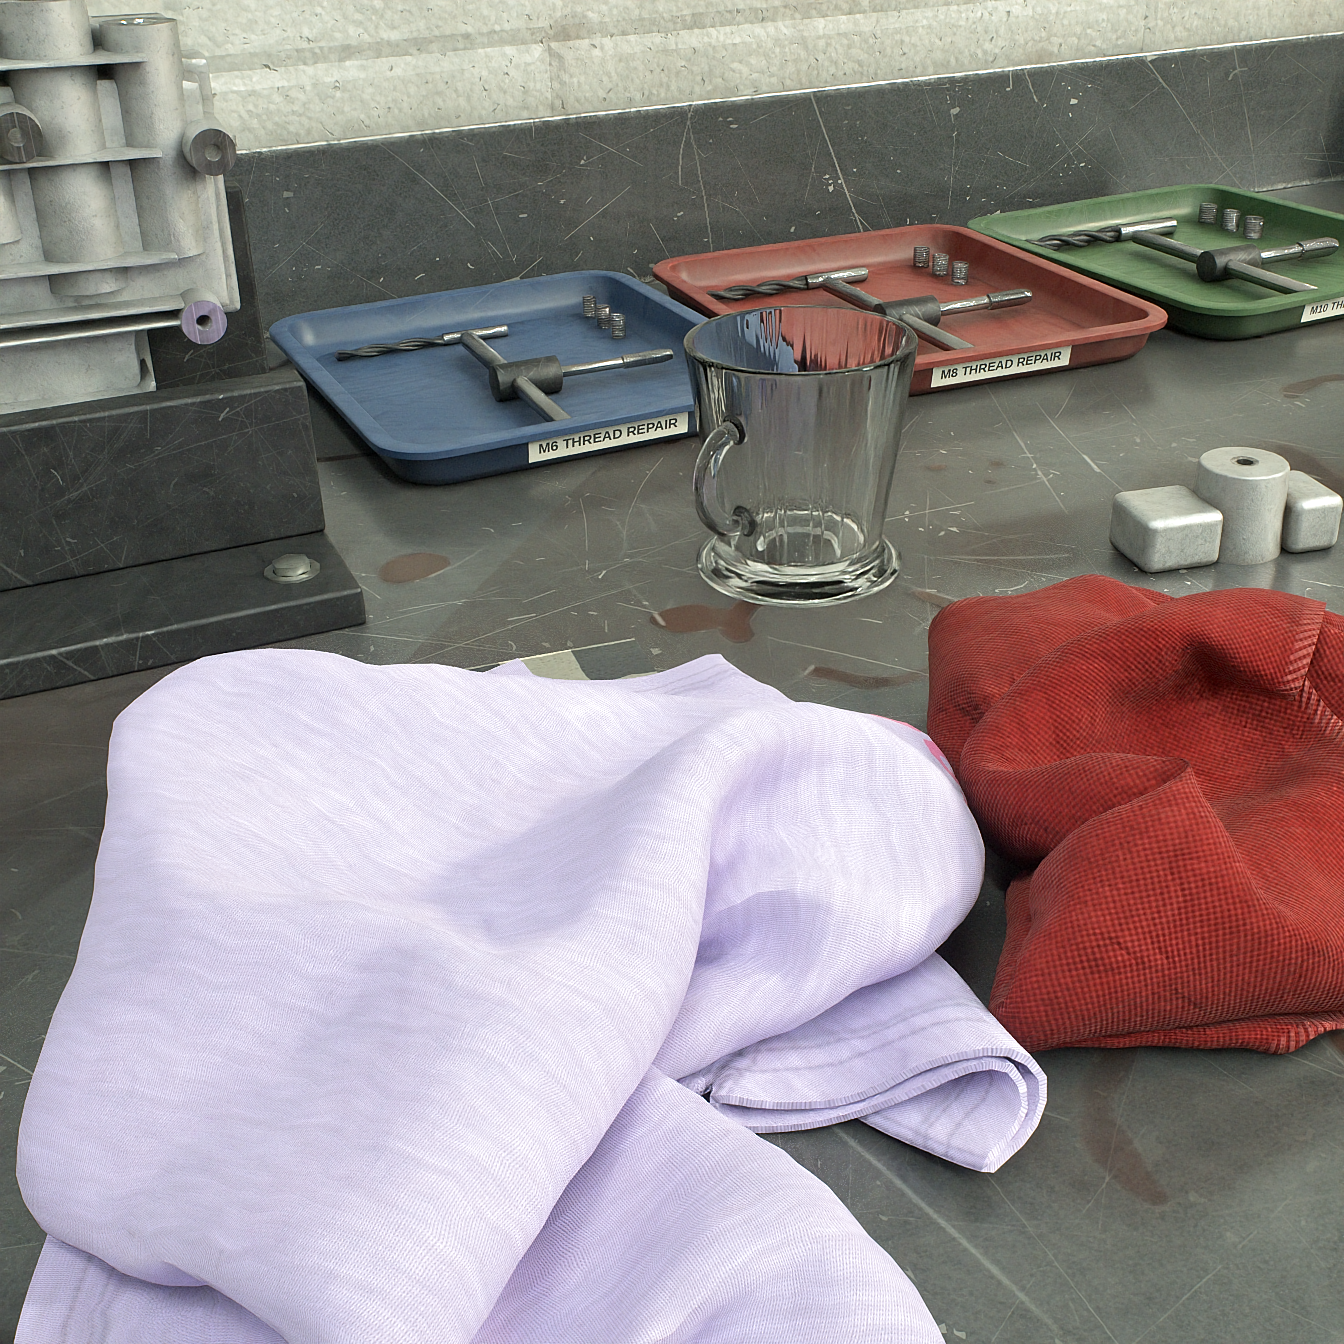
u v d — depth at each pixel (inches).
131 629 22.03
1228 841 14.25
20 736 20.79
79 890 17.81
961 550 24.84
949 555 24.69
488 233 36.54
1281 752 16.98
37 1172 13.06
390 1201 10.97
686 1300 10.97
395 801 16.81
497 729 17.79
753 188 38.63
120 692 21.73
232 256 24.39
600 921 13.52
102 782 19.75
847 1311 10.99
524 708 18.05
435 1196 11.04
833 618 22.98
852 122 38.92
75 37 21.61
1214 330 33.04
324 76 34.42
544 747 17.85
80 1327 12.33
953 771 18.57
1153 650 16.80
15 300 22.89
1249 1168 13.78
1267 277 35.19
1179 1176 13.73
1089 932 14.10
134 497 23.33
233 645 22.55
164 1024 13.40
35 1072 13.69
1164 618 16.89
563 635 22.78
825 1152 14.09
